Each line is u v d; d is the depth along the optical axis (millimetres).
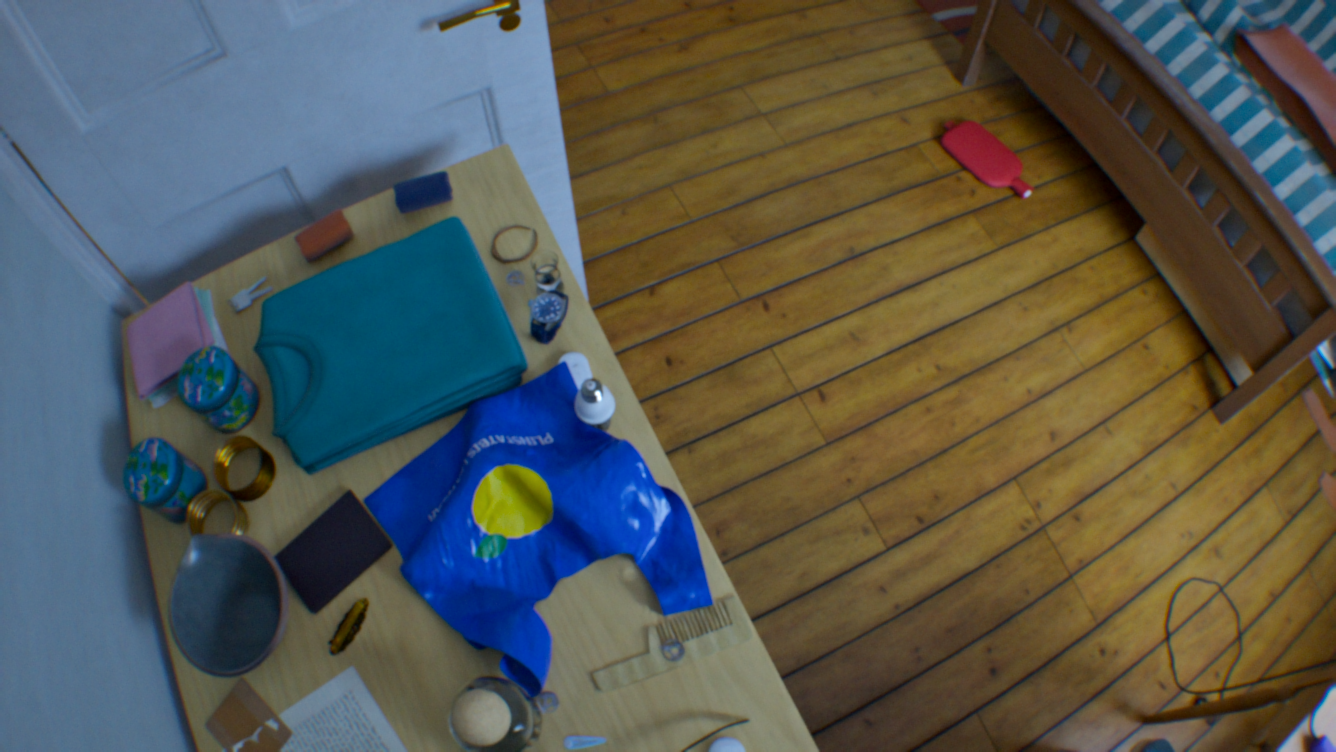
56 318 914
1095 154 1979
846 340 1970
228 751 819
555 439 1011
